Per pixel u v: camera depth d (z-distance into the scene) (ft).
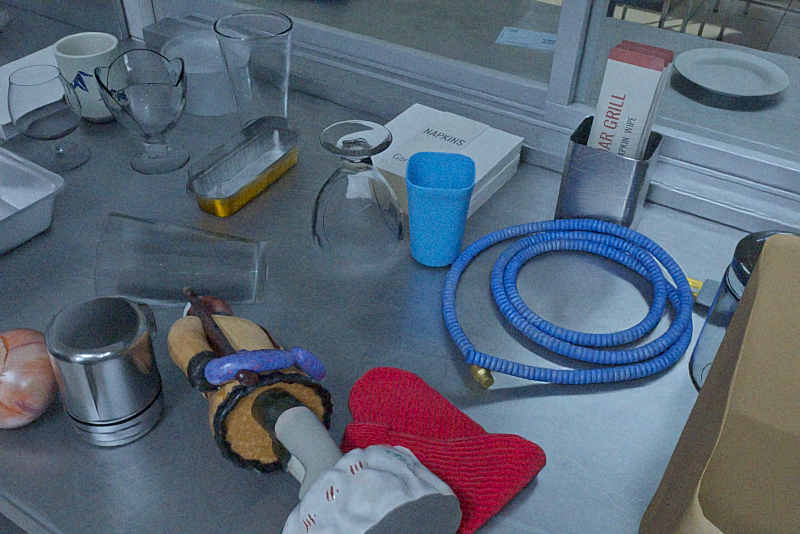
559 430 1.859
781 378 1.294
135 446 1.794
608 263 2.384
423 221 2.206
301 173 2.762
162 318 2.142
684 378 2.005
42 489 1.696
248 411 1.613
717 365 1.230
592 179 2.340
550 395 1.948
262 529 1.630
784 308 1.220
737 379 1.349
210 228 2.484
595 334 2.074
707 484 1.532
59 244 2.399
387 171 2.513
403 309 2.194
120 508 1.663
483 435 1.750
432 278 2.307
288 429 1.519
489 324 2.152
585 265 2.374
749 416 1.378
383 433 1.772
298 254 2.386
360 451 1.404
